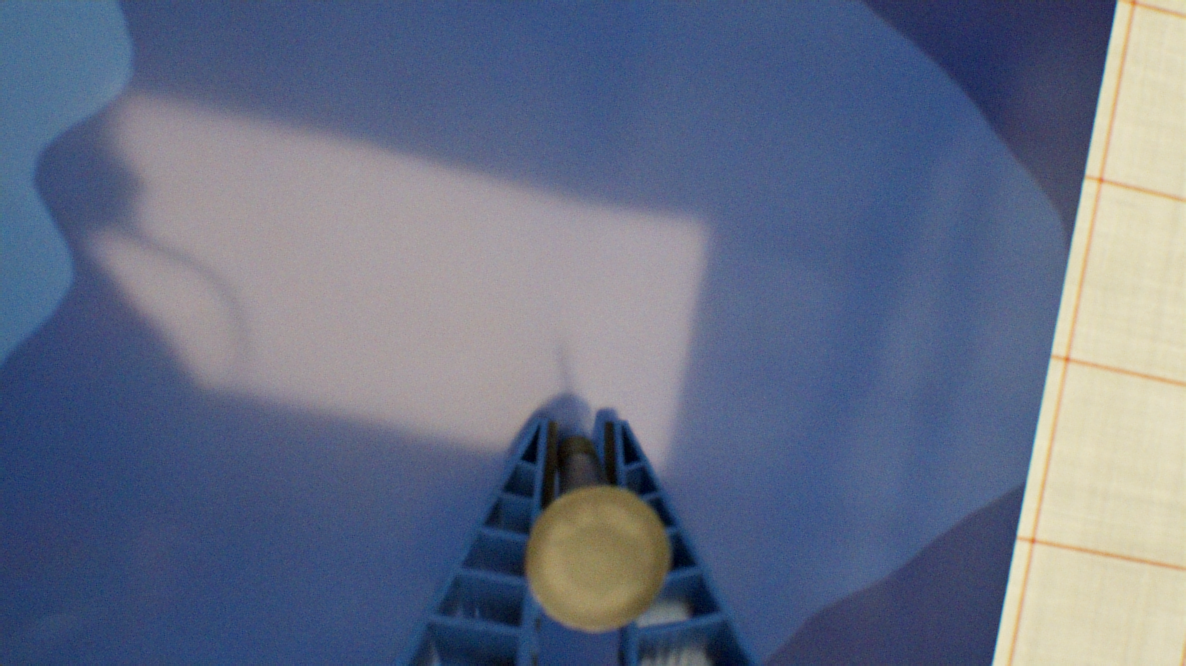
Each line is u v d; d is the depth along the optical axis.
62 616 0.152
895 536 0.170
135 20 0.154
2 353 0.151
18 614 0.152
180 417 0.155
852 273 0.169
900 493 0.170
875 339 0.169
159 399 0.154
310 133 0.157
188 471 0.155
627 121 0.164
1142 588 0.176
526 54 0.162
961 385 0.171
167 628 0.154
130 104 0.154
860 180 0.169
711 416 0.166
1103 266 0.176
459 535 0.160
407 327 0.159
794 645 0.167
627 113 0.164
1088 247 0.175
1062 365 0.174
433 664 0.109
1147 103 0.177
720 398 0.166
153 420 0.154
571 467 0.125
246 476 0.156
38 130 0.152
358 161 0.158
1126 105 0.176
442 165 0.160
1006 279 0.173
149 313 0.154
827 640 0.168
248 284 0.156
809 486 0.168
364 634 0.158
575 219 0.163
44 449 0.152
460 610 0.117
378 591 0.159
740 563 0.166
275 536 0.156
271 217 0.157
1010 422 0.173
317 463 0.157
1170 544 0.177
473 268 0.161
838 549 0.168
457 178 0.160
